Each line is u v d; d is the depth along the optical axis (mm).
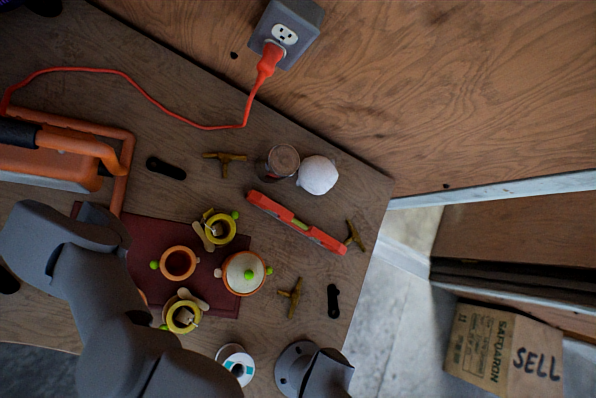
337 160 750
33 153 370
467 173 677
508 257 1564
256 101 688
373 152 740
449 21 380
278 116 704
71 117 558
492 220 1735
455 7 362
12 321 505
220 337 617
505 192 681
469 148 595
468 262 1790
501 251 1609
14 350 1226
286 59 494
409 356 1884
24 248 378
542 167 566
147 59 614
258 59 581
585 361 2452
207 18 529
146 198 591
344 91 575
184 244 606
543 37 359
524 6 337
